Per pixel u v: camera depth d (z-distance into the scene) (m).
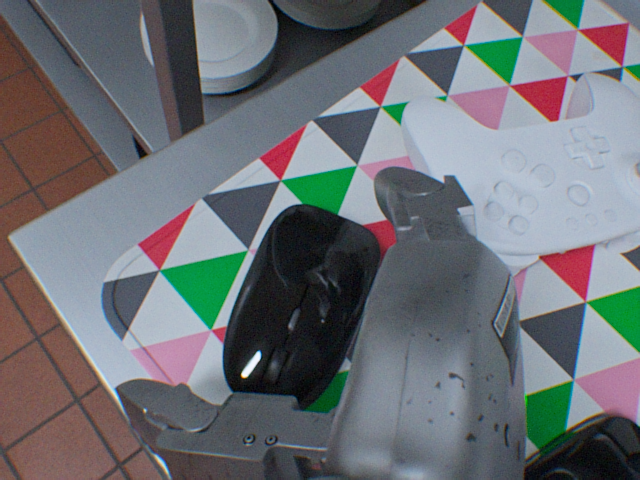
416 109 0.299
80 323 0.262
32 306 1.093
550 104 0.355
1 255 1.123
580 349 0.291
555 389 0.280
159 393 0.175
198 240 0.285
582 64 0.373
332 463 0.119
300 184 0.306
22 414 1.014
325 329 0.253
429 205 0.190
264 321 0.251
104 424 1.027
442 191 0.200
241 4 0.704
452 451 0.112
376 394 0.124
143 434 0.177
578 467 0.244
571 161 0.288
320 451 0.137
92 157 1.239
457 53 0.361
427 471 0.109
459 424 0.115
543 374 0.283
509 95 0.353
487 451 0.115
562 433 0.272
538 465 0.246
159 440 0.153
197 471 0.149
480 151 0.283
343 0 0.758
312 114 0.328
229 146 0.311
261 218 0.295
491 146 0.285
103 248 0.278
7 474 0.973
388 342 0.131
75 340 0.259
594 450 0.249
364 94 0.337
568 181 0.282
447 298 0.135
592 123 0.301
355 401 0.126
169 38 0.384
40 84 1.293
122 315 0.265
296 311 0.252
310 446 0.138
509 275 0.157
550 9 0.390
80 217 0.283
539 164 0.279
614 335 0.297
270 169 0.307
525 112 0.349
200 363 0.261
